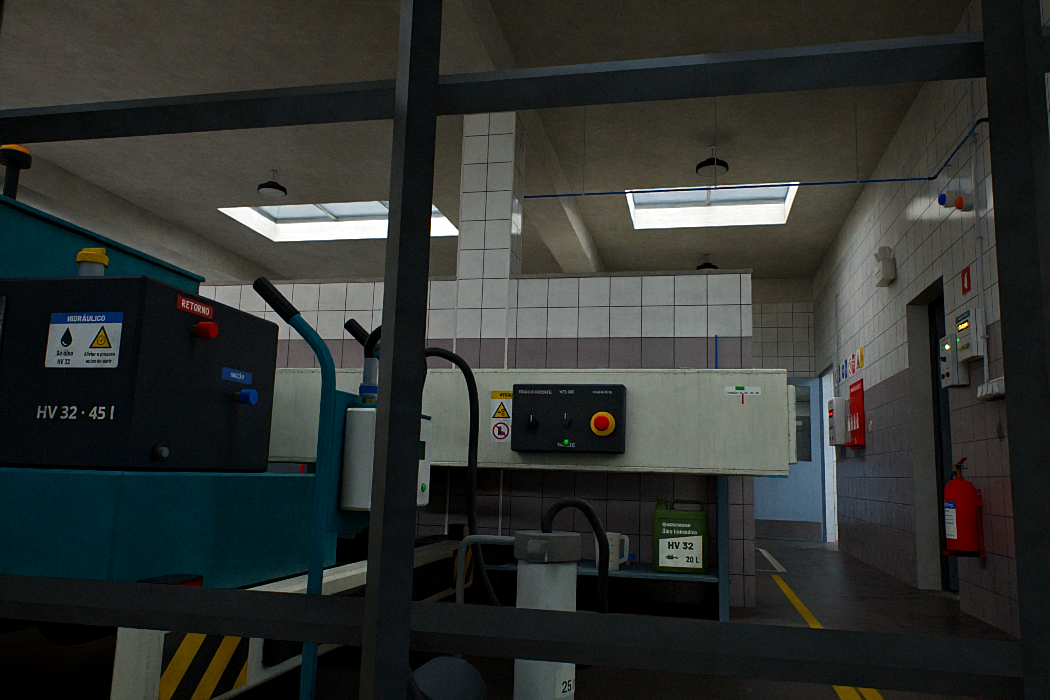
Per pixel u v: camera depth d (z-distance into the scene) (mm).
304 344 5315
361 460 1444
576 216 7869
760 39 4881
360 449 1448
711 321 4771
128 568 1309
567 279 5001
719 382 2027
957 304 4670
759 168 6891
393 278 69
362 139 6538
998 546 4046
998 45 62
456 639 66
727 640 62
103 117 82
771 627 62
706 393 2030
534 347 4977
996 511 4072
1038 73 61
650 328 4842
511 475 4879
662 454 2029
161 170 7373
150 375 1406
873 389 6890
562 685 1480
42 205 7504
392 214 70
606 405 2028
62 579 76
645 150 6584
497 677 2764
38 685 2506
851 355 7848
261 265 10746
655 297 4865
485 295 5100
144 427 1391
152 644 1260
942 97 4952
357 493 1436
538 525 4796
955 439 4711
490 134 5270
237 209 8802
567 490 4793
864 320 7253
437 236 9170
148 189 7896
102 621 74
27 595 75
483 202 5204
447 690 1409
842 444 8165
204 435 1559
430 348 1752
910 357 5756
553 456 2087
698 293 4814
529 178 6432
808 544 9155
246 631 71
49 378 1400
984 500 4240
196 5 4706
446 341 5106
